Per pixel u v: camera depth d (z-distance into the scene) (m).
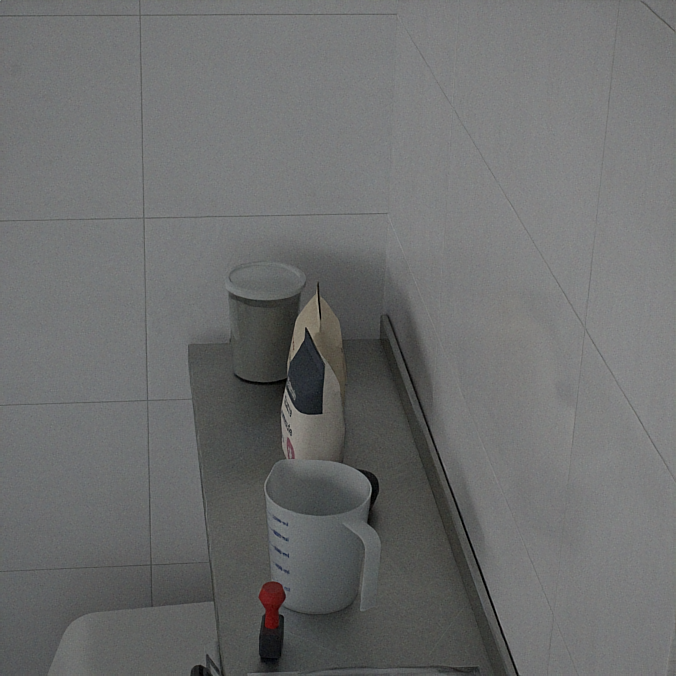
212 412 2.272
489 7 1.757
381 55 2.353
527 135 1.611
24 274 2.430
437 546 1.991
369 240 2.477
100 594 2.693
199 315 2.496
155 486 2.617
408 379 2.291
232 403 2.296
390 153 2.418
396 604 1.882
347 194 2.440
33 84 2.307
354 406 2.300
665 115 1.204
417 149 2.201
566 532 1.509
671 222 1.198
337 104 2.377
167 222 2.423
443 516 2.030
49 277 2.437
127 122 2.349
